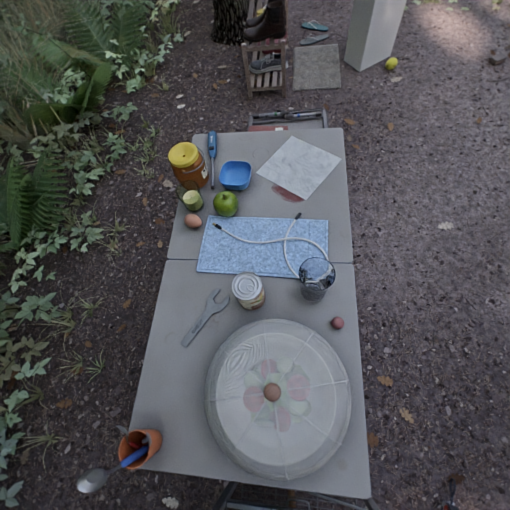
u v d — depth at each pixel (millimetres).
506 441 1217
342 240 817
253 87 2241
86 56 2425
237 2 2425
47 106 2028
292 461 534
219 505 769
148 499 1288
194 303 793
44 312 1571
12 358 1634
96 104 2381
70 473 1370
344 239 818
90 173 2084
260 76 2281
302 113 2177
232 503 808
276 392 495
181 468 635
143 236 1896
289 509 788
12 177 1820
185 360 732
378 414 1315
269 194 917
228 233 862
